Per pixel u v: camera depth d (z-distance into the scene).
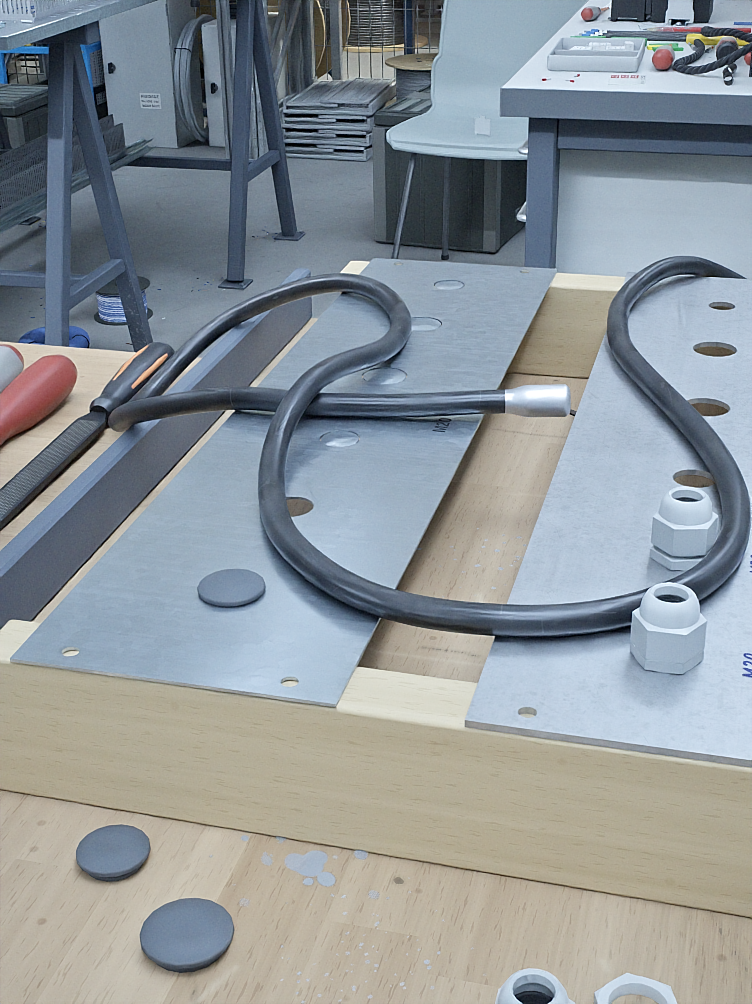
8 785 0.582
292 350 0.847
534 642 0.551
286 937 0.507
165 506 0.664
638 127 1.956
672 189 2.030
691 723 0.501
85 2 2.962
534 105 1.949
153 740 0.549
